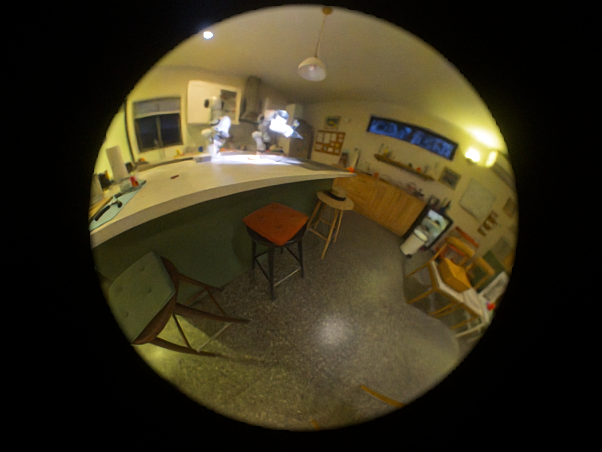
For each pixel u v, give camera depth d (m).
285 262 1.029
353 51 0.423
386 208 1.845
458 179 0.896
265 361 0.341
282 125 0.677
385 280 0.965
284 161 0.732
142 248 0.184
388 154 1.738
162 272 0.167
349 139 2.151
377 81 0.798
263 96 1.599
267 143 2.242
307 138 2.528
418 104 0.799
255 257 0.735
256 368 0.290
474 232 0.788
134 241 0.152
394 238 1.707
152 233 0.217
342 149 2.372
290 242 0.438
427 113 0.839
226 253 0.597
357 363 0.349
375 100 1.307
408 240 1.325
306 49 0.514
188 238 0.366
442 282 0.474
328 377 0.284
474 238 0.791
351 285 0.906
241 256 0.721
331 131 2.322
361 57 0.477
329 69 0.851
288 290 0.800
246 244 0.709
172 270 0.201
